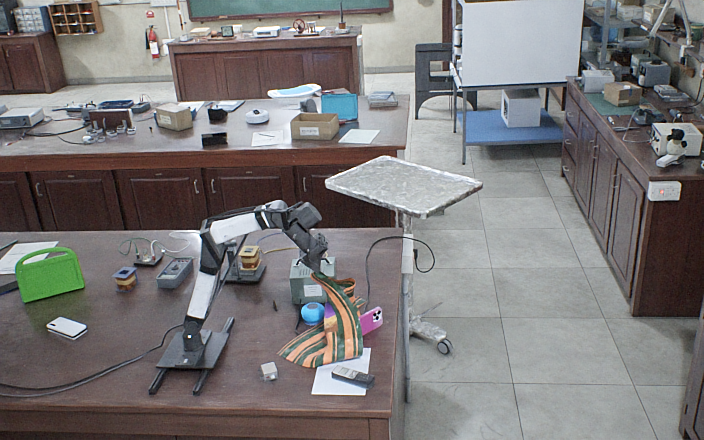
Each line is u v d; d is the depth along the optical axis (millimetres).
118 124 4878
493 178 5915
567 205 5300
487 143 6166
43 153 4426
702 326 2735
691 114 4377
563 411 3174
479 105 8087
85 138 4622
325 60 8067
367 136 4318
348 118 4692
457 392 3344
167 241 3081
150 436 2119
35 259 2988
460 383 3406
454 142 6880
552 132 6266
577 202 5340
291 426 2017
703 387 2703
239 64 8193
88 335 2407
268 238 3046
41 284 2661
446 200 3180
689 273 3695
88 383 2152
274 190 4350
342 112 4706
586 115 4918
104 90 10083
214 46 8110
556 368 3468
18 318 2543
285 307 2498
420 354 3647
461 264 4534
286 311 2473
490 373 3463
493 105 8049
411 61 9873
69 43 10275
